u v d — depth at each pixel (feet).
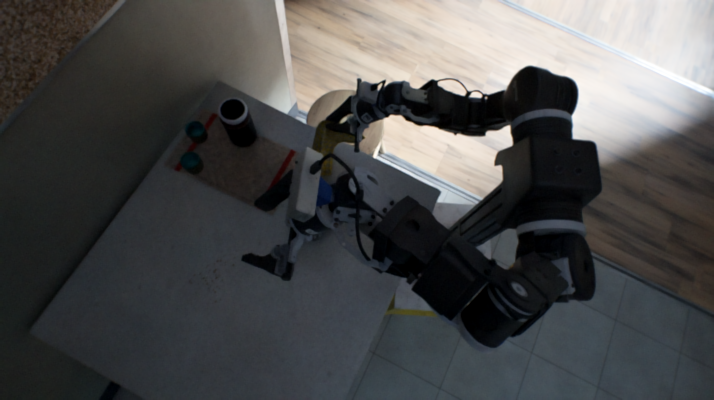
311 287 3.359
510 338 5.722
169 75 3.261
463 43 7.310
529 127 2.255
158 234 3.395
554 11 7.728
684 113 7.213
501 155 2.468
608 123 7.014
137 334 3.139
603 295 6.030
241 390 3.074
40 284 3.015
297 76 6.808
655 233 6.421
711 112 7.268
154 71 3.080
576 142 2.111
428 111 2.778
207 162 3.619
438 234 1.571
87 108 2.661
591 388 5.595
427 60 7.127
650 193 6.643
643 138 6.974
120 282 3.250
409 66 7.056
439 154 6.557
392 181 3.721
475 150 6.634
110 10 2.398
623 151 6.858
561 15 7.711
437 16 7.459
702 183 6.783
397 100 2.700
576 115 7.013
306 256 3.437
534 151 2.077
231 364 3.125
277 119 3.827
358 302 3.351
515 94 2.414
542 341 5.744
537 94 2.254
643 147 6.915
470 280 1.467
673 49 7.667
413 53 7.151
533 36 7.493
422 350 5.574
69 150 2.685
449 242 1.533
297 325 3.255
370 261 1.676
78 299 3.184
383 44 7.160
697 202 6.660
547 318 5.854
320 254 3.452
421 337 5.628
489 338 1.518
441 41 7.284
